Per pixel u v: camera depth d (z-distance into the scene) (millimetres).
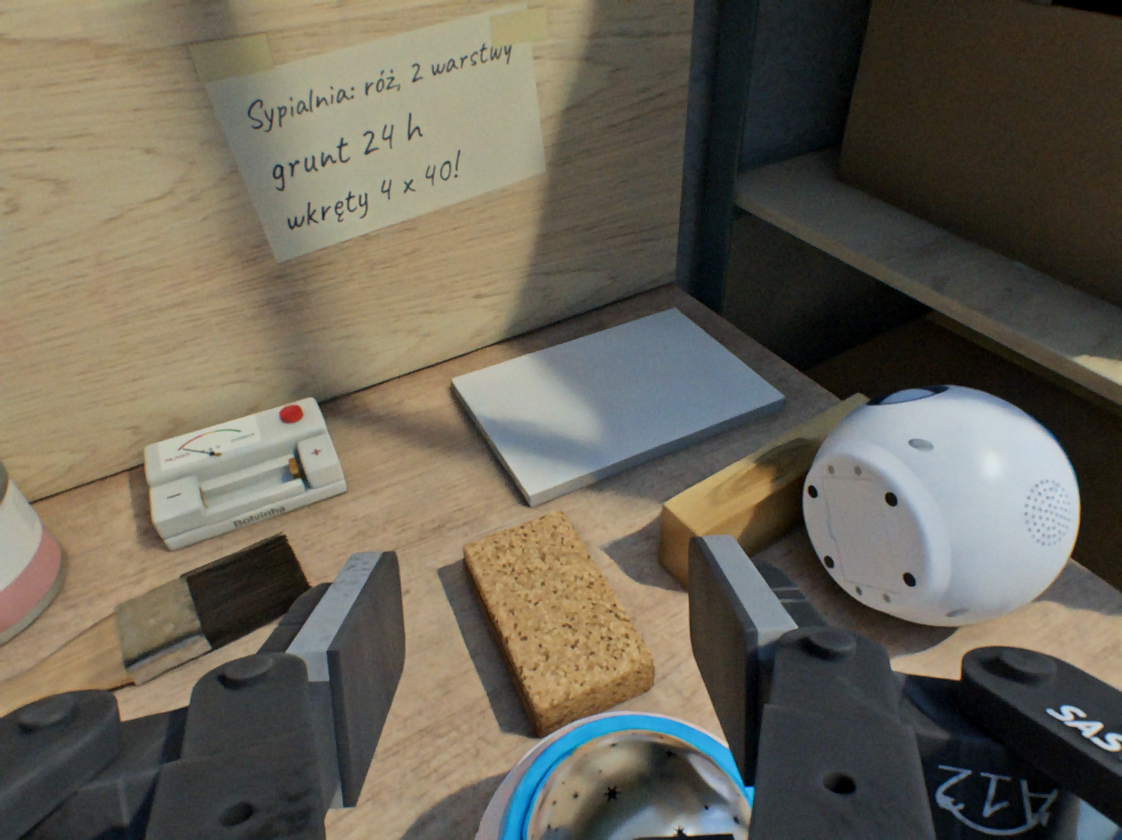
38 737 76
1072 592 409
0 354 436
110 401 482
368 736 105
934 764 79
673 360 567
